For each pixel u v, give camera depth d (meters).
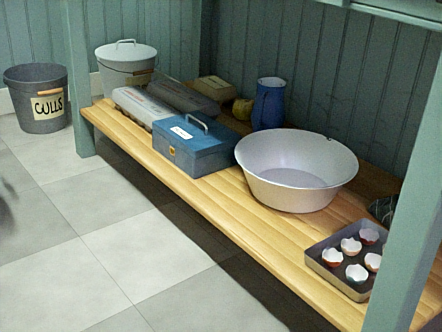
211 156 1.229
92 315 1.060
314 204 1.095
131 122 1.505
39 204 1.415
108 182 1.541
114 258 1.227
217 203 1.137
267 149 1.276
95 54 1.927
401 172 1.306
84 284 1.141
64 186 1.507
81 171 1.592
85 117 1.556
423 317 0.857
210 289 1.150
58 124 1.826
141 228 1.342
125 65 1.881
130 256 1.237
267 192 1.091
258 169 1.262
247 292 1.148
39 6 1.862
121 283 1.151
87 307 1.080
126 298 1.110
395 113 1.272
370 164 1.349
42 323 1.034
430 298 0.900
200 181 1.220
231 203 1.141
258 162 1.262
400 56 1.216
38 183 1.514
